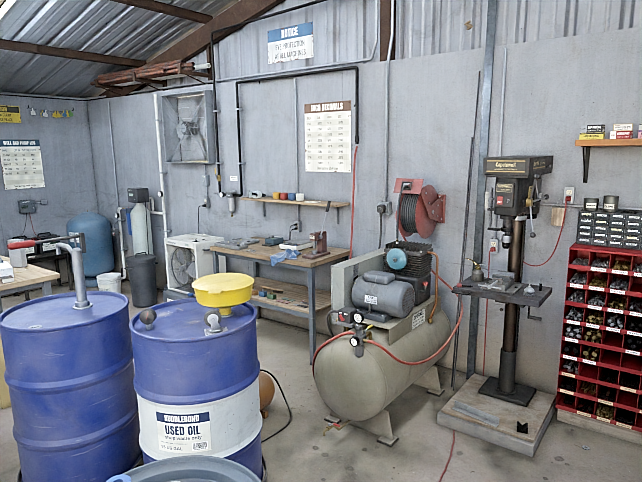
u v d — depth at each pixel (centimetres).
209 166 516.7
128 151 604.5
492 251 337.9
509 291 277.5
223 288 215.1
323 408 328.4
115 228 627.0
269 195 470.4
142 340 203.3
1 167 571.7
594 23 295.7
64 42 481.4
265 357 409.8
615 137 273.4
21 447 228.0
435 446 285.3
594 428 297.6
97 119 635.9
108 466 235.4
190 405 202.4
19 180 588.2
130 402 246.6
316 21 417.3
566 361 312.7
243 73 478.5
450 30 349.3
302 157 438.0
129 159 606.1
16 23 427.7
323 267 444.0
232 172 496.7
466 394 326.1
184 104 509.5
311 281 379.1
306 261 379.9
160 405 204.4
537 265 316.7
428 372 348.8
